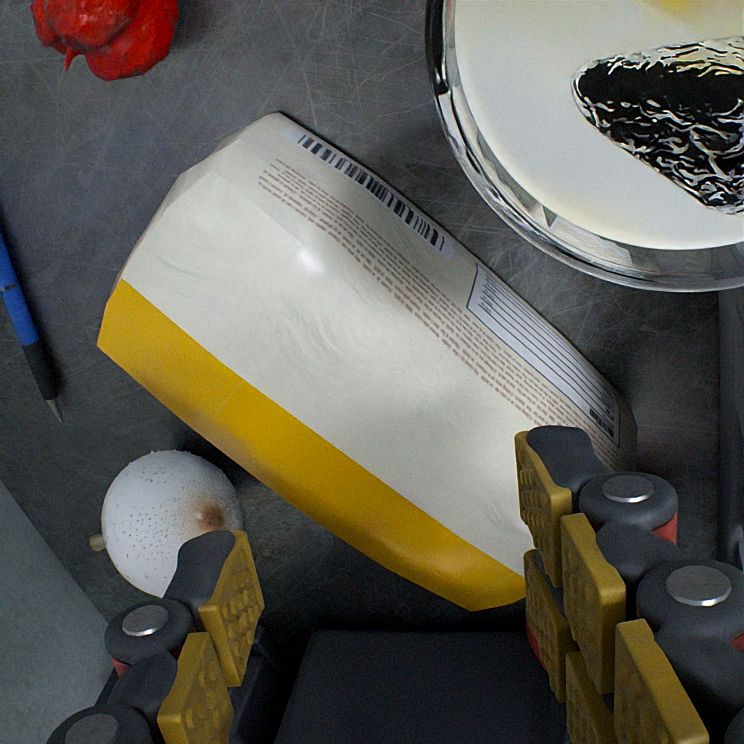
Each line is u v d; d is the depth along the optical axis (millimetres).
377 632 415
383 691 379
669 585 84
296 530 384
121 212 290
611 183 107
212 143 263
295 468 252
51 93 264
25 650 444
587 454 124
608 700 103
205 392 240
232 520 335
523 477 132
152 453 349
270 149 217
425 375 218
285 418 239
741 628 78
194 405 246
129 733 91
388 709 369
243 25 234
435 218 262
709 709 71
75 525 432
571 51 97
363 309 210
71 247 306
